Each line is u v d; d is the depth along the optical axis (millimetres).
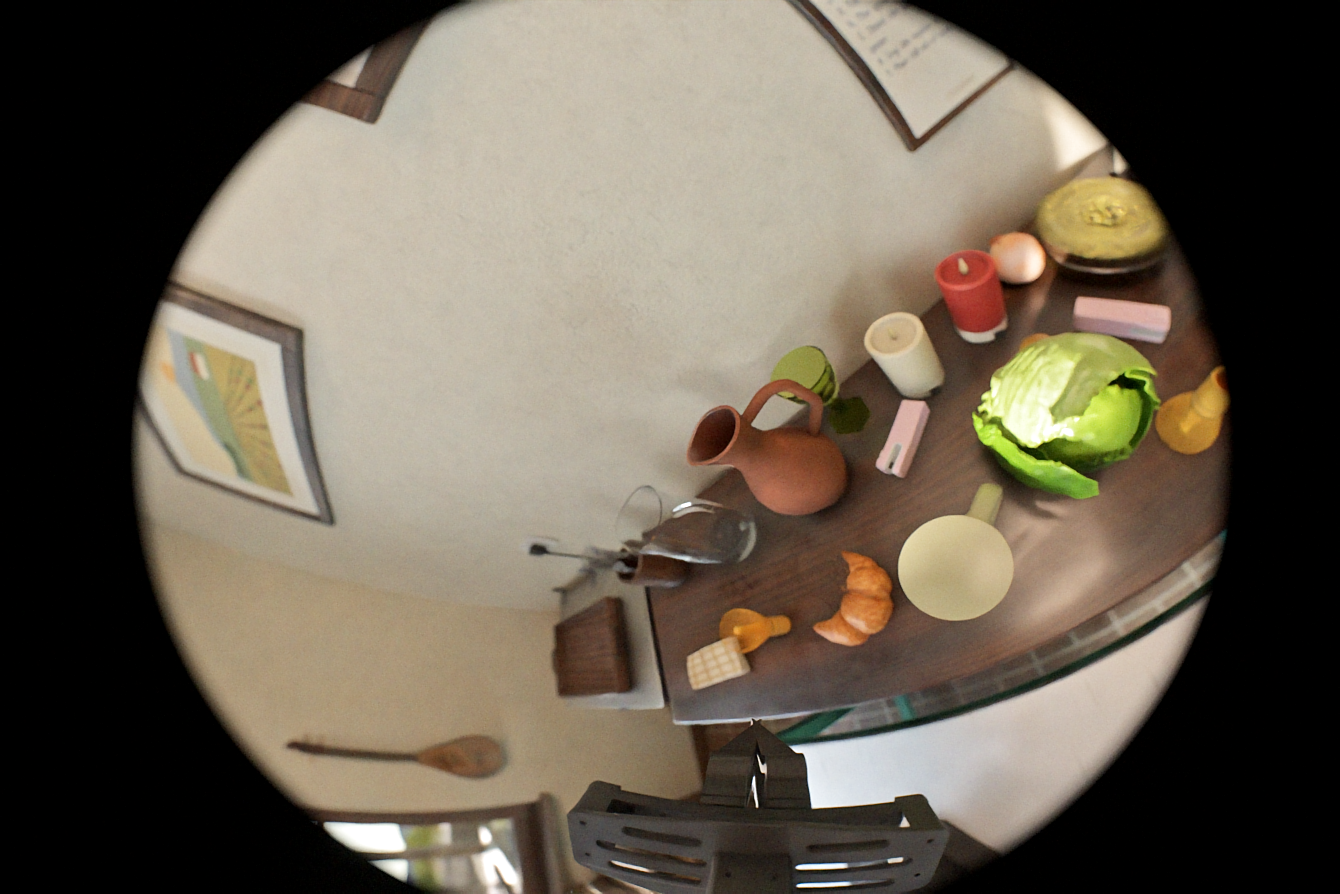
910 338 310
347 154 140
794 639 400
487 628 1123
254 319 201
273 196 130
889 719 769
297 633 607
